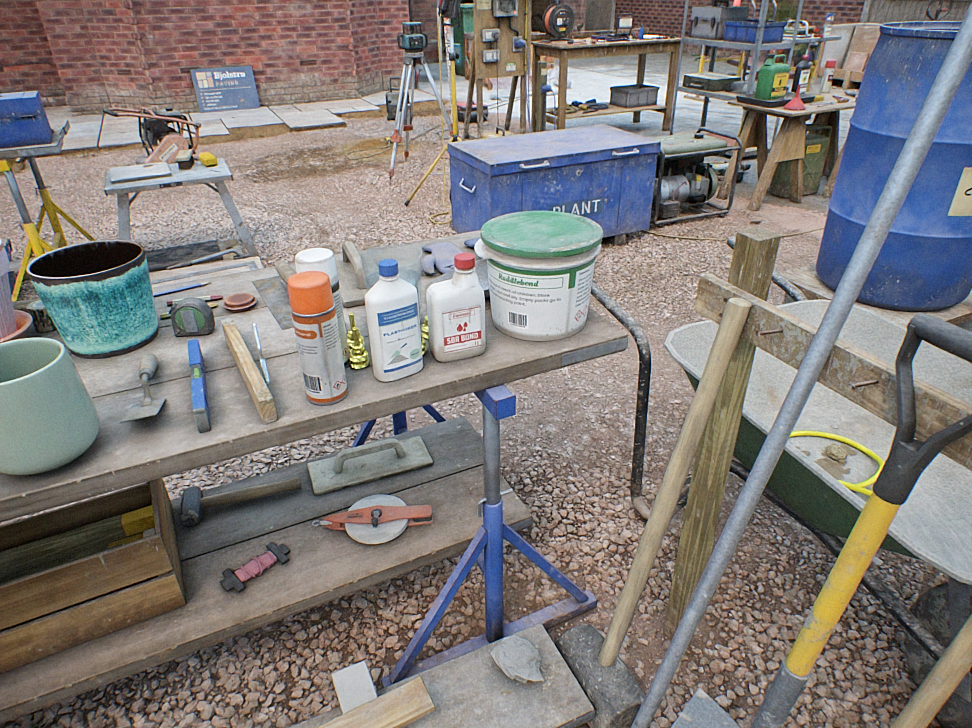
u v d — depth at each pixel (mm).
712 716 1156
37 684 1196
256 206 4628
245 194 4901
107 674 1222
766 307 1029
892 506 842
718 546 1065
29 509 900
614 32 6520
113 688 1487
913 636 1290
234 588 1378
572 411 2402
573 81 9869
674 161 4245
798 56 10098
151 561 1256
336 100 8293
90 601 1240
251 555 1457
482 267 1436
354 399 1074
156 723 1413
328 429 1055
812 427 1719
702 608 1105
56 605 1203
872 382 870
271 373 1149
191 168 3572
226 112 7633
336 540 1492
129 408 1060
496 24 5517
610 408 2416
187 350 1224
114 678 1233
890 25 2023
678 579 1470
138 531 1453
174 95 7503
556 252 1125
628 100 6425
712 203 4406
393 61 8809
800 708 1422
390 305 1050
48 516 1450
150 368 1104
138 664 1243
